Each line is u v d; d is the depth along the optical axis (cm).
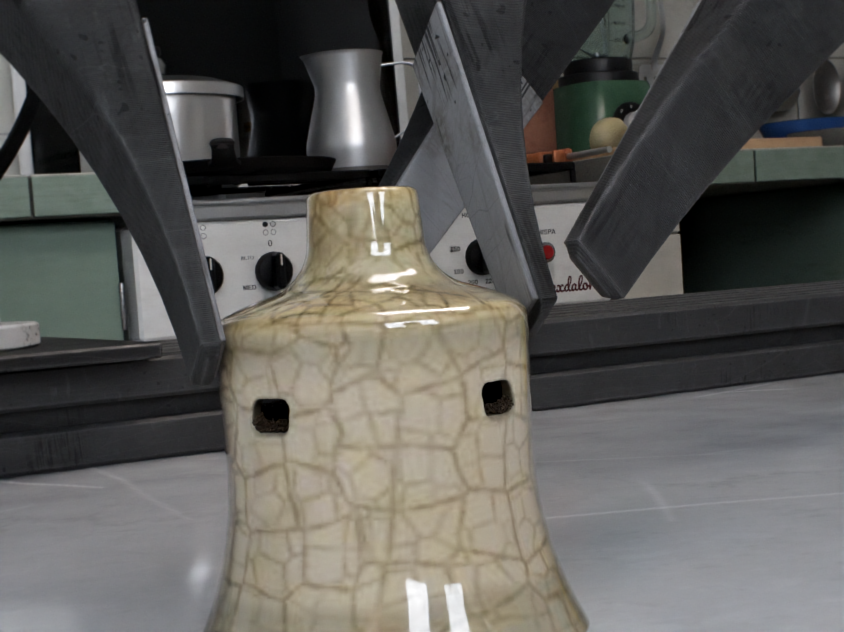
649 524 39.2
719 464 48.8
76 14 28.6
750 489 43.6
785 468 47.0
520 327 27.6
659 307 74.9
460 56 30.9
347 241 27.5
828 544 35.2
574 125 230.8
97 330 162.1
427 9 32.1
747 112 28.8
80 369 59.0
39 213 154.6
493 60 30.9
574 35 37.0
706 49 28.2
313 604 26.0
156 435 60.5
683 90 28.0
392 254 27.6
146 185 27.5
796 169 198.7
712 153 28.6
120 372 59.8
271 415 30.2
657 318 71.8
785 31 28.8
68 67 28.3
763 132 247.0
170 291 27.7
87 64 28.3
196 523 44.3
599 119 228.9
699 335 72.9
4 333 60.3
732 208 239.5
